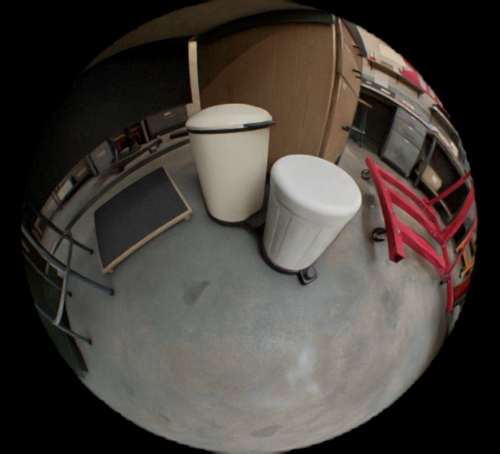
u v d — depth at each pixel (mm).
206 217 514
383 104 764
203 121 230
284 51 168
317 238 237
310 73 195
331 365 208
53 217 570
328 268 392
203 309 325
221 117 224
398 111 496
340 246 438
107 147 861
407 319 212
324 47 98
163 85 347
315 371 206
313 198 188
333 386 156
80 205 620
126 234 387
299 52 151
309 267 358
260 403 152
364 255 411
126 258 396
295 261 322
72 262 329
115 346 191
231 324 304
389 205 399
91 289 288
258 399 163
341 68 136
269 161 518
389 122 857
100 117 223
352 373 168
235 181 345
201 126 232
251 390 184
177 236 462
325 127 301
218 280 376
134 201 448
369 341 223
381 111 892
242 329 297
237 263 409
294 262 327
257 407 142
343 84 187
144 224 419
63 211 609
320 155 377
